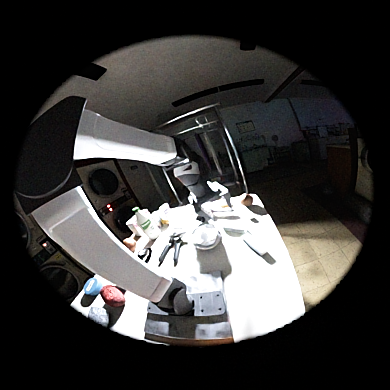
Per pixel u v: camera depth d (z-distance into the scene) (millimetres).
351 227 428
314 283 312
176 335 67
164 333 72
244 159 3408
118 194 1821
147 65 666
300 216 1089
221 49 500
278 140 3240
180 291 124
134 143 141
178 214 704
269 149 3457
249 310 108
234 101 2684
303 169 2344
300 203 1304
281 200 1610
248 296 145
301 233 860
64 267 532
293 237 879
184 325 96
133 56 411
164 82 1207
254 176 3257
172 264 322
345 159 612
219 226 460
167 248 399
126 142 129
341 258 302
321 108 1805
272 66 738
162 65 750
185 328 87
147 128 3170
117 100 1224
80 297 137
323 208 944
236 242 339
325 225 726
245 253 280
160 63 696
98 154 115
